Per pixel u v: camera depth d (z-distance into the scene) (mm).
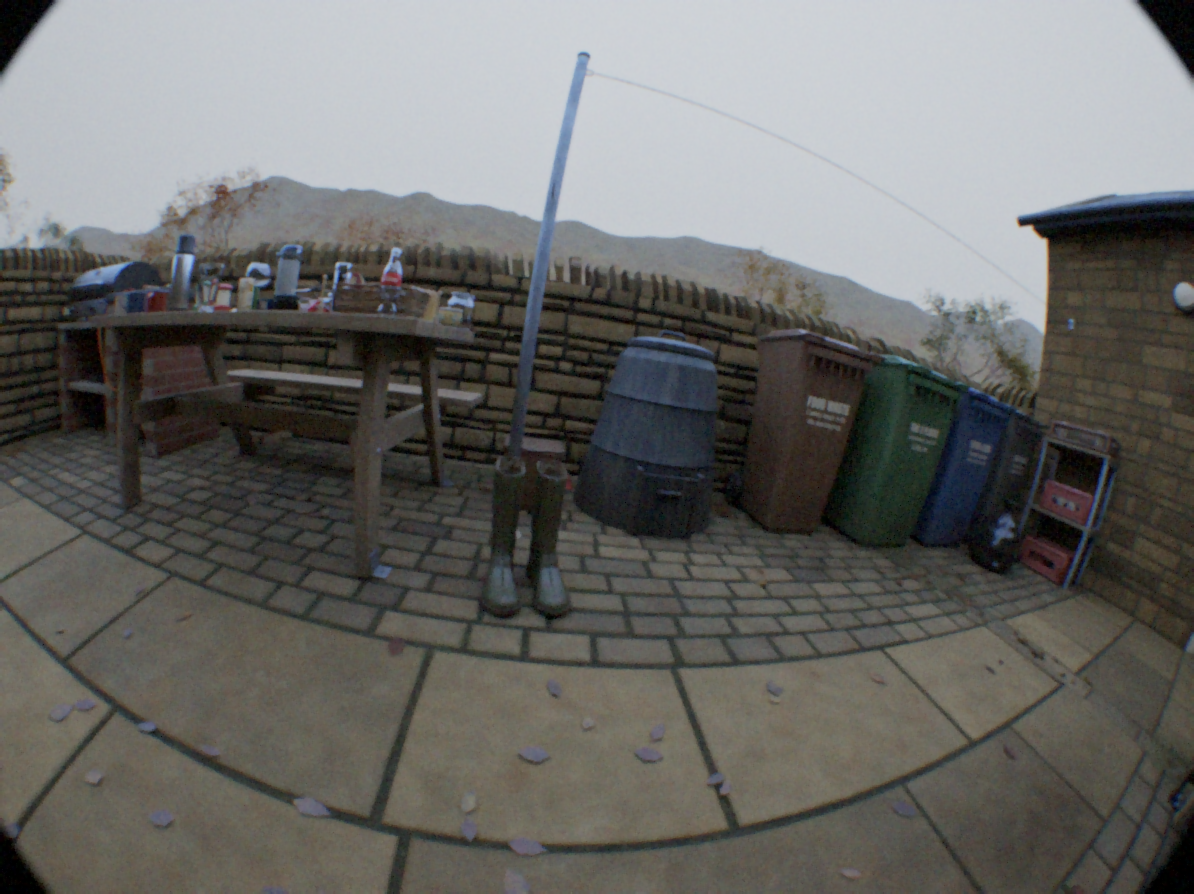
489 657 880
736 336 2371
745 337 2375
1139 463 1072
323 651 734
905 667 920
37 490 657
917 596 1393
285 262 1063
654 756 648
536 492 1190
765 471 2018
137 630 512
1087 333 1482
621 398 1808
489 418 2347
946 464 1889
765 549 1754
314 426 1215
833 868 375
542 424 2402
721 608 1233
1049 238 1671
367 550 1041
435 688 737
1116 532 1208
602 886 379
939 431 1753
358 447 1001
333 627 830
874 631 1124
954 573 1638
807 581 1489
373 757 526
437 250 2141
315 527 1257
